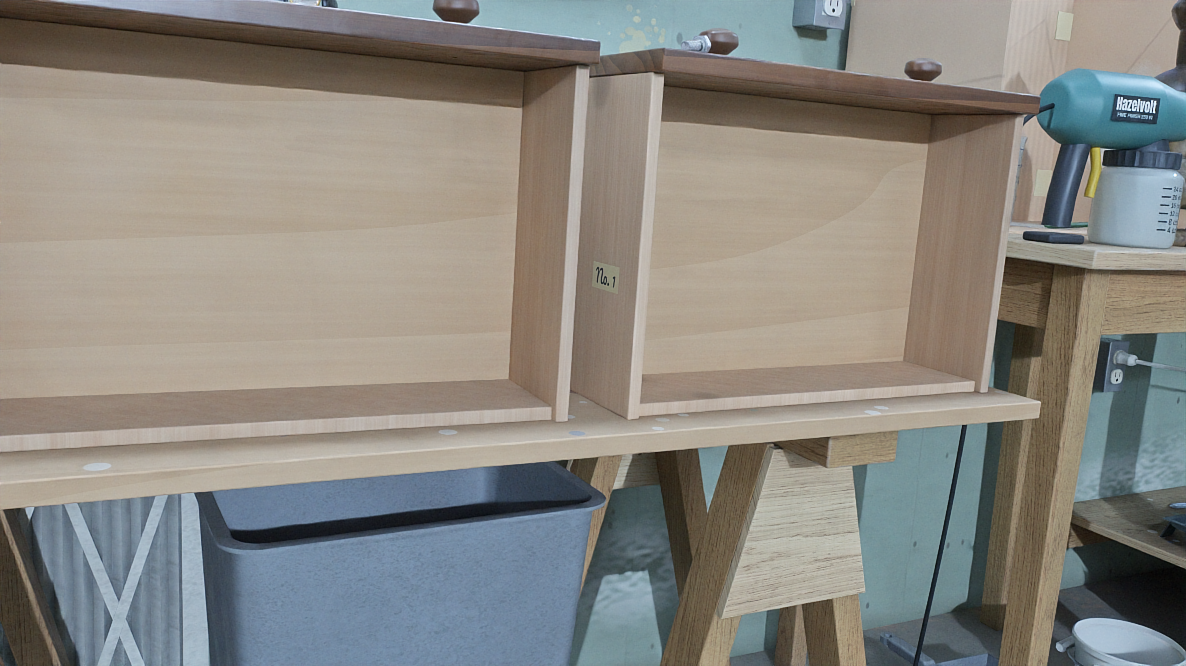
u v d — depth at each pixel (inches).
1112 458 83.75
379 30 28.32
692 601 42.66
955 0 54.60
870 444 38.77
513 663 39.77
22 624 41.04
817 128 42.01
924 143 44.99
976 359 42.98
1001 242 41.80
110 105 30.41
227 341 33.10
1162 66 64.72
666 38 57.88
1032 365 71.59
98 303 31.23
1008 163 41.32
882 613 74.46
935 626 75.24
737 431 34.97
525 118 35.83
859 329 45.12
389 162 34.35
